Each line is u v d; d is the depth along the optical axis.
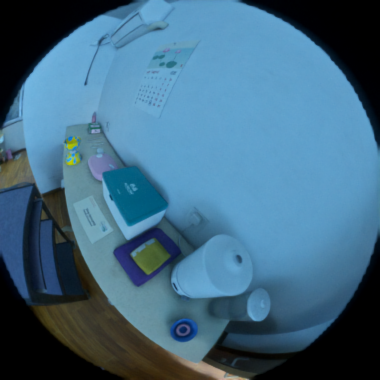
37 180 0.711
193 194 0.437
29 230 0.175
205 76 0.262
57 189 1.114
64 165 0.439
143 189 0.439
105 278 0.252
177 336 0.177
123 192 0.383
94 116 0.845
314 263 0.187
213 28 0.130
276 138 0.222
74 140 0.464
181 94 0.337
